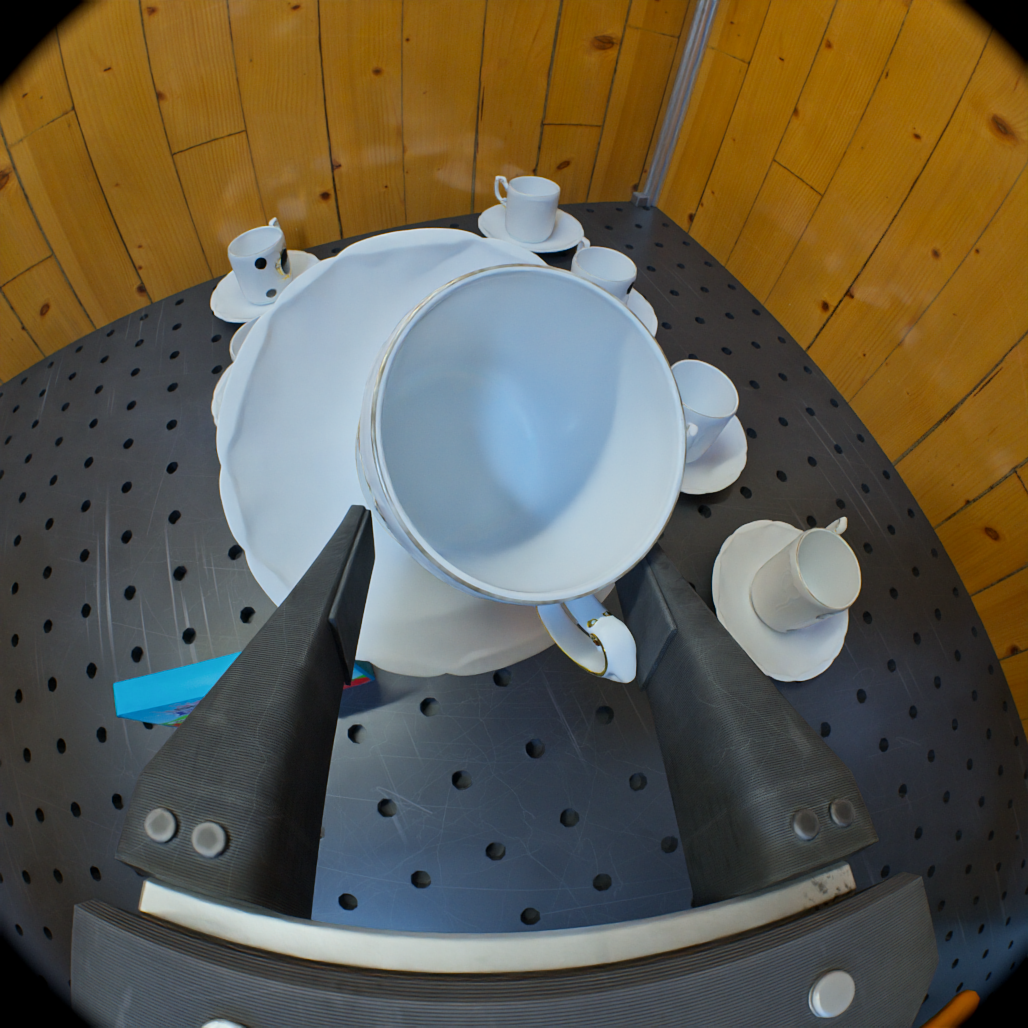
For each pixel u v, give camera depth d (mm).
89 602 275
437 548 131
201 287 450
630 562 86
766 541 355
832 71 280
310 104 340
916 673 323
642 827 259
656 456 98
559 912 229
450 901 226
